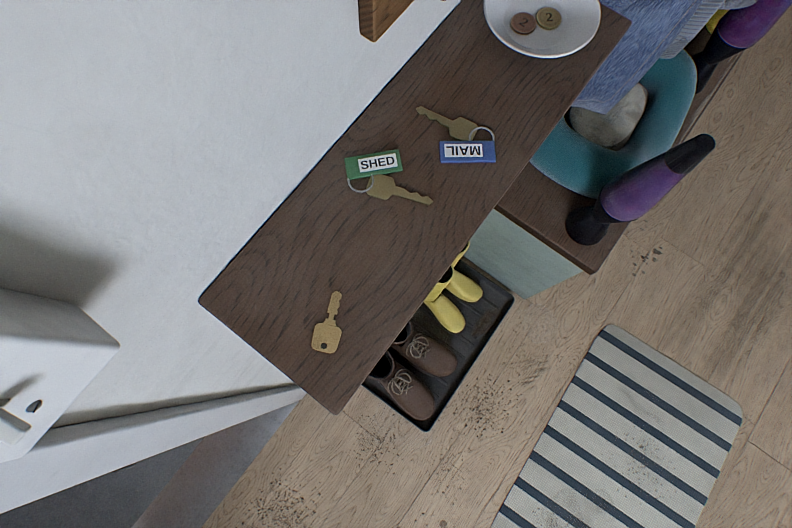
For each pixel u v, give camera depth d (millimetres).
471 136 377
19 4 128
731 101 1573
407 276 349
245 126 257
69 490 1244
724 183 1494
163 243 262
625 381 1323
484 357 1345
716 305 1391
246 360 580
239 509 1236
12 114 145
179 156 226
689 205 1473
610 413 1301
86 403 303
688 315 1382
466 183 369
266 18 216
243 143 266
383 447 1279
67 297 222
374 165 369
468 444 1283
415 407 1226
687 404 1309
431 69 396
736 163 1513
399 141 378
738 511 1247
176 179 235
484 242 1218
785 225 1459
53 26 139
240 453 1267
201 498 1238
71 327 195
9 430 164
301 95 287
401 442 1283
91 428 312
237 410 651
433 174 371
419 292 346
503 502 1245
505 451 1280
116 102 175
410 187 367
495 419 1301
